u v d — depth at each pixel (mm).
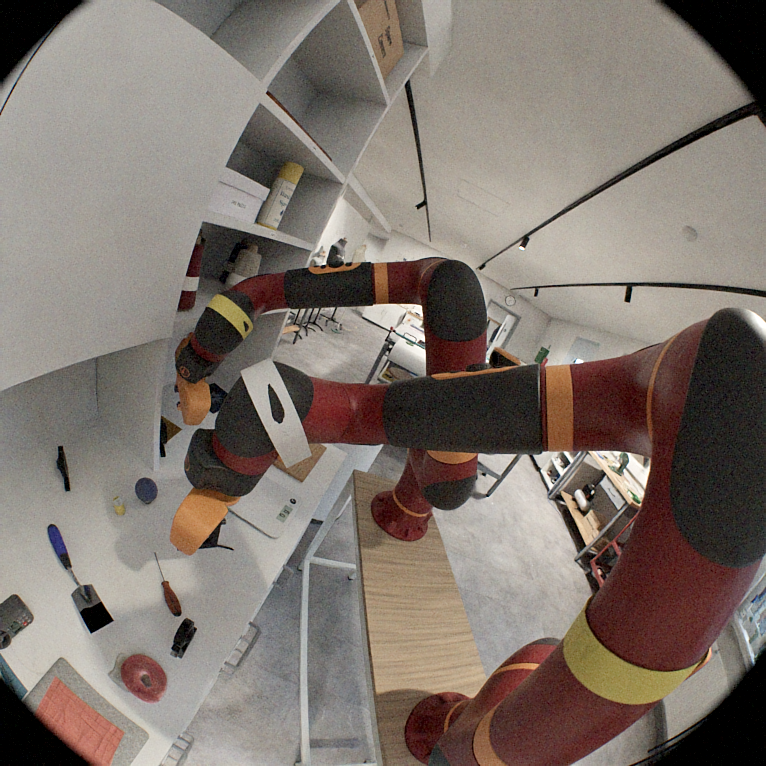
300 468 901
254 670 703
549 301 5432
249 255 698
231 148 350
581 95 600
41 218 133
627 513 1941
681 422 79
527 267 4087
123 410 572
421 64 708
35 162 82
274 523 663
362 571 655
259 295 550
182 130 245
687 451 71
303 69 570
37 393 375
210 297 697
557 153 1145
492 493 2777
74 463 453
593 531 2291
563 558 2146
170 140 241
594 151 907
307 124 771
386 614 557
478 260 5828
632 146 664
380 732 271
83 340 277
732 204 359
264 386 276
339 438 376
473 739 97
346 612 1146
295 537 674
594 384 209
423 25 462
